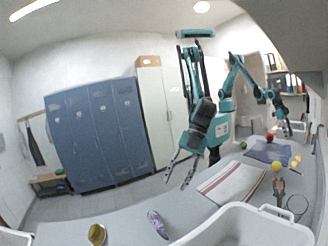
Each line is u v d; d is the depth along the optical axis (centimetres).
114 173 170.0
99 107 153.4
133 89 174.6
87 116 146.0
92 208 123.6
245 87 338.3
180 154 227.3
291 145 53.0
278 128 76.0
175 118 214.3
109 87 157.3
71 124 135.0
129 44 206.4
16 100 100.3
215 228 19.5
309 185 19.1
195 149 31.4
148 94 186.7
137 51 216.5
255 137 85.9
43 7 40.7
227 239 20.5
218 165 64.4
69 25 110.4
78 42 156.1
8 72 69.2
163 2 128.6
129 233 28.9
